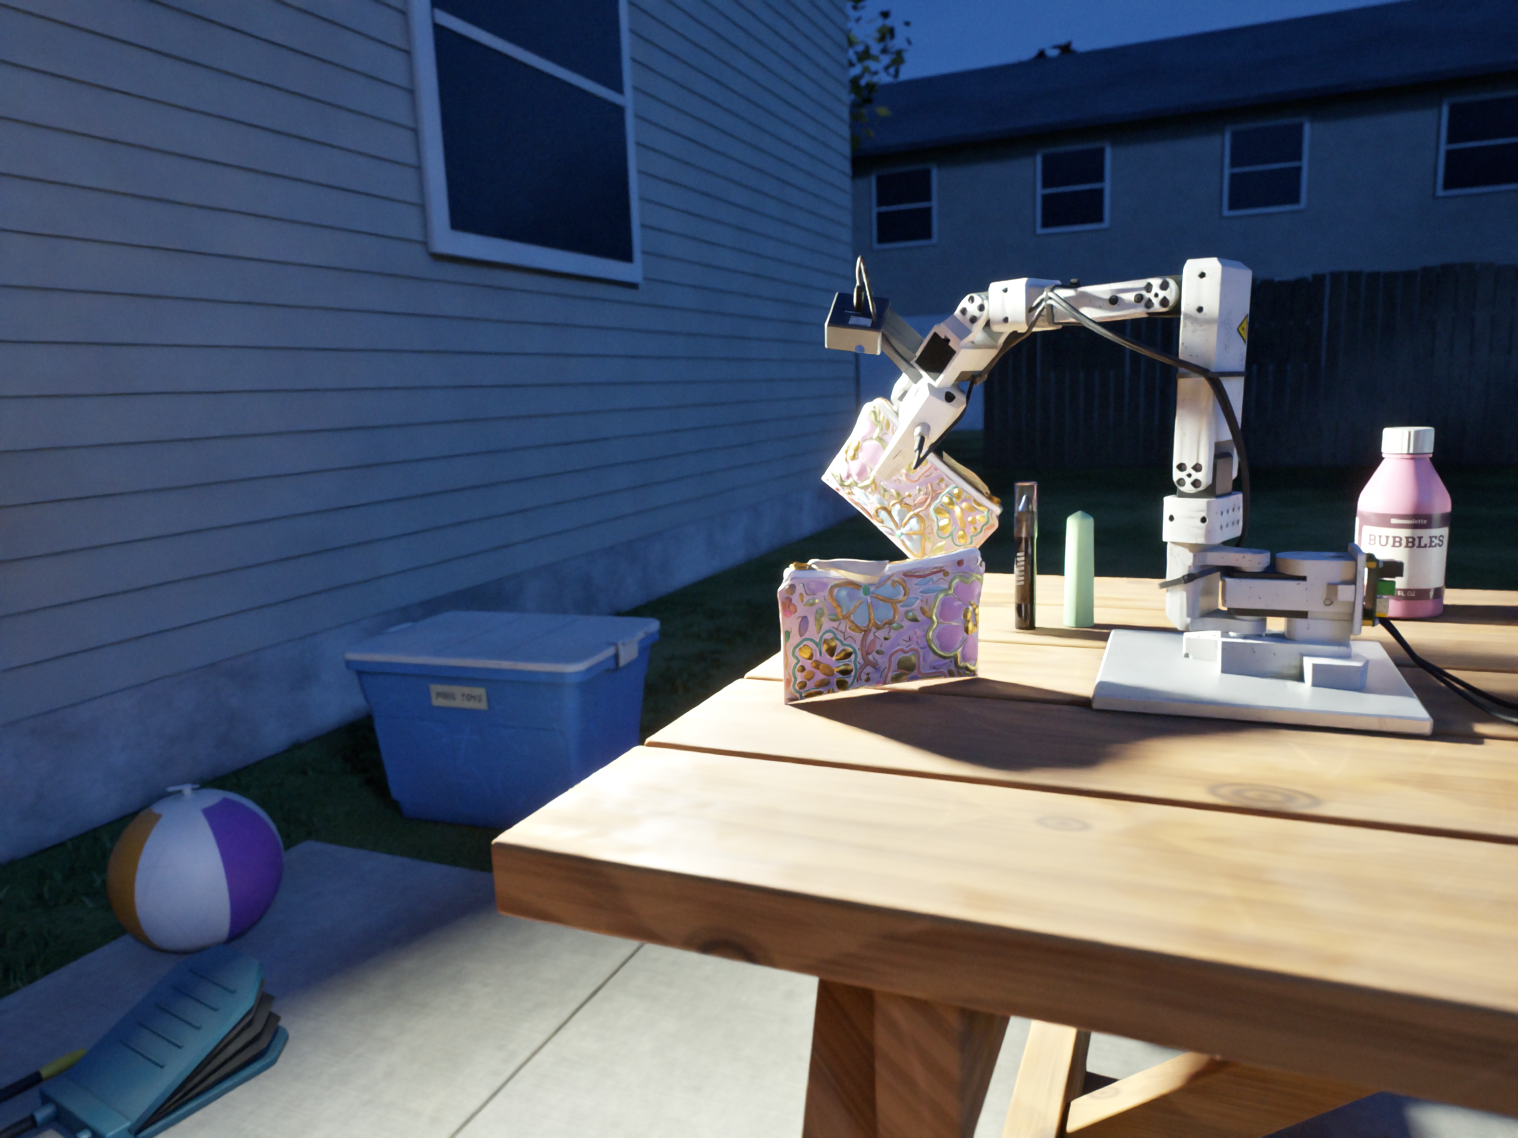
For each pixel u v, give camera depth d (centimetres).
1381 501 82.7
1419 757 53.9
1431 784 50.4
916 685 70.4
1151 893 41.0
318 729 301.5
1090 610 84.2
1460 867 42.0
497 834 228.6
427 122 329.5
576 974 171.8
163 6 249.9
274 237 281.4
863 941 41.4
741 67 551.7
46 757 230.3
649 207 467.8
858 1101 46.5
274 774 269.6
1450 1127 129.5
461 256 348.9
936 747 58.3
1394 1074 34.3
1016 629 84.9
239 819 181.1
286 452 287.6
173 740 258.8
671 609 457.7
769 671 75.3
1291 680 64.3
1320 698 60.6
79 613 236.1
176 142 253.7
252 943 186.0
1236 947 36.9
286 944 185.2
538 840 48.2
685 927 44.7
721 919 43.9
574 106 403.4
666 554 493.7
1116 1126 75.1
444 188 337.9
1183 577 67.1
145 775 252.2
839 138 699.8
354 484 311.0
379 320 318.3
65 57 228.7
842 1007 47.8
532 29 377.1
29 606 225.5
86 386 235.4
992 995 39.6
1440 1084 33.8
